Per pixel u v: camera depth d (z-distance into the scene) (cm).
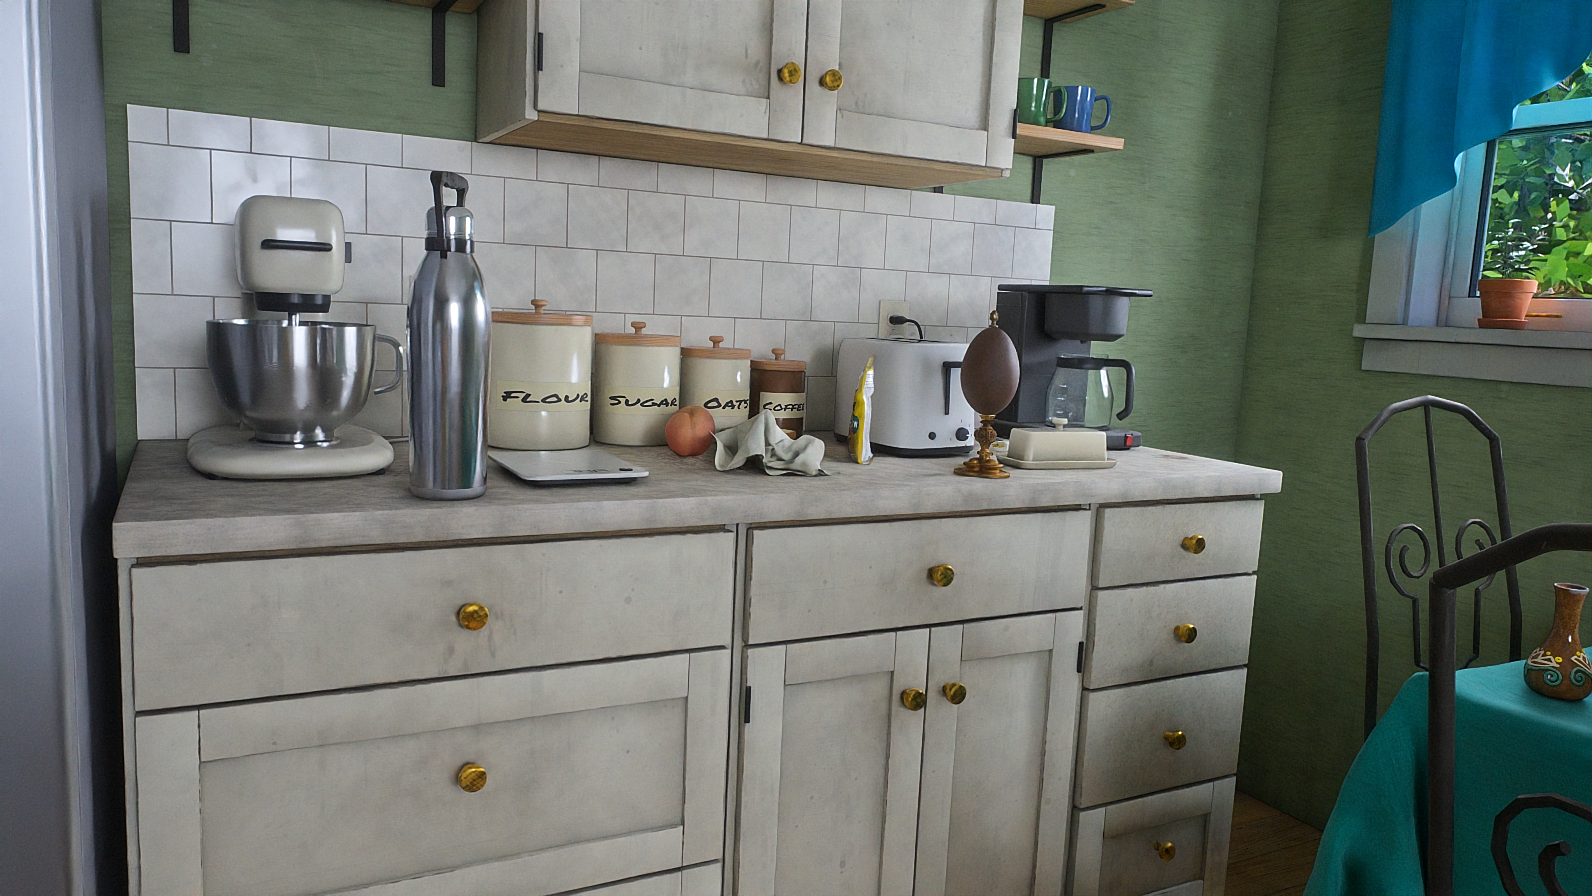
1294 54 262.7
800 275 214.1
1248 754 278.5
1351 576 252.6
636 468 149.5
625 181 195.2
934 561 161.3
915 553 159.5
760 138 172.4
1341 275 253.2
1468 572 70.5
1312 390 260.4
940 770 167.3
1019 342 217.5
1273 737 271.9
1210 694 194.0
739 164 196.3
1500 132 215.1
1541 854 71.4
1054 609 176.6
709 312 206.2
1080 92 222.6
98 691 124.6
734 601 149.1
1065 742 178.9
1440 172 226.9
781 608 150.1
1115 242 251.8
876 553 156.3
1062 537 172.5
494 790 135.3
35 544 92.5
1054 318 210.1
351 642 124.2
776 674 151.2
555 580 134.5
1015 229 237.1
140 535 111.8
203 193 165.0
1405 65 232.4
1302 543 263.6
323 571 121.7
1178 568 185.8
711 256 204.9
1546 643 129.1
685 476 156.2
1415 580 239.3
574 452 161.9
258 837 123.1
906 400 185.6
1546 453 215.6
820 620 153.4
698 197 202.1
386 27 174.3
